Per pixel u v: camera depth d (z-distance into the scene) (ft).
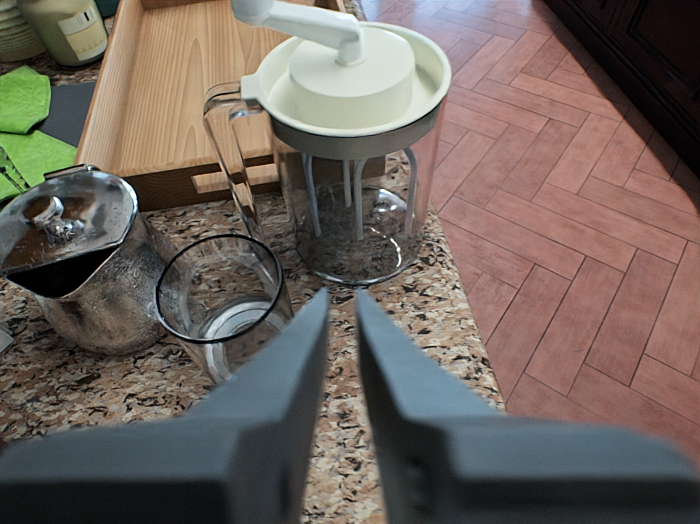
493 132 6.059
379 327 0.331
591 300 4.496
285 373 0.273
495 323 4.412
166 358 1.111
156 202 1.379
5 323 1.198
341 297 1.183
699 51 5.161
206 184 1.426
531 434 0.165
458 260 4.875
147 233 1.023
